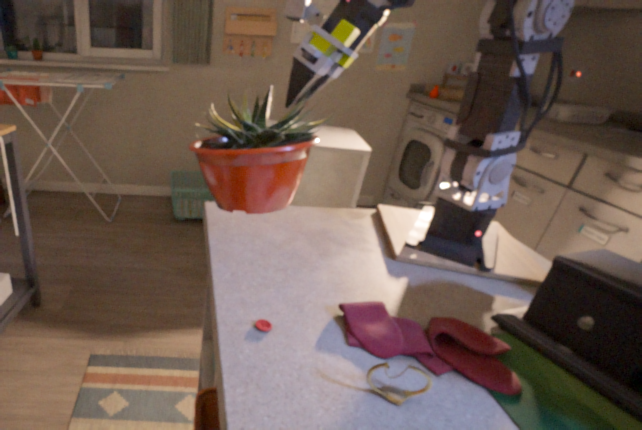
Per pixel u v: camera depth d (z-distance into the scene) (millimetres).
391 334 478
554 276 465
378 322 499
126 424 1345
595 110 1863
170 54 2667
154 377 1531
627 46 1972
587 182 1544
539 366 453
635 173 1382
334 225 774
